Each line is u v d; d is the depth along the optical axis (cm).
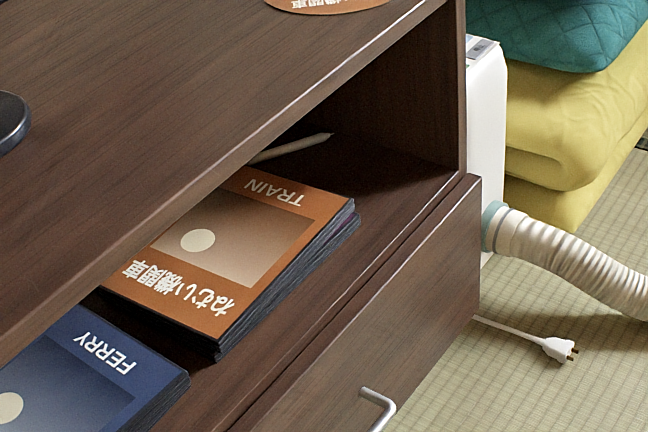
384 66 75.1
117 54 56.7
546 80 106.1
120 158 46.8
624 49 110.3
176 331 63.6
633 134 114.7
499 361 91.5
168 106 50.5
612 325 93.4
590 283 90.5
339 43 54.2
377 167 79.4
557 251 91.3
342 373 67.9
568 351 89.5
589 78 105.5
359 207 75.1
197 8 60.8
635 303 89.4
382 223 73.1
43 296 38.7
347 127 83.4
